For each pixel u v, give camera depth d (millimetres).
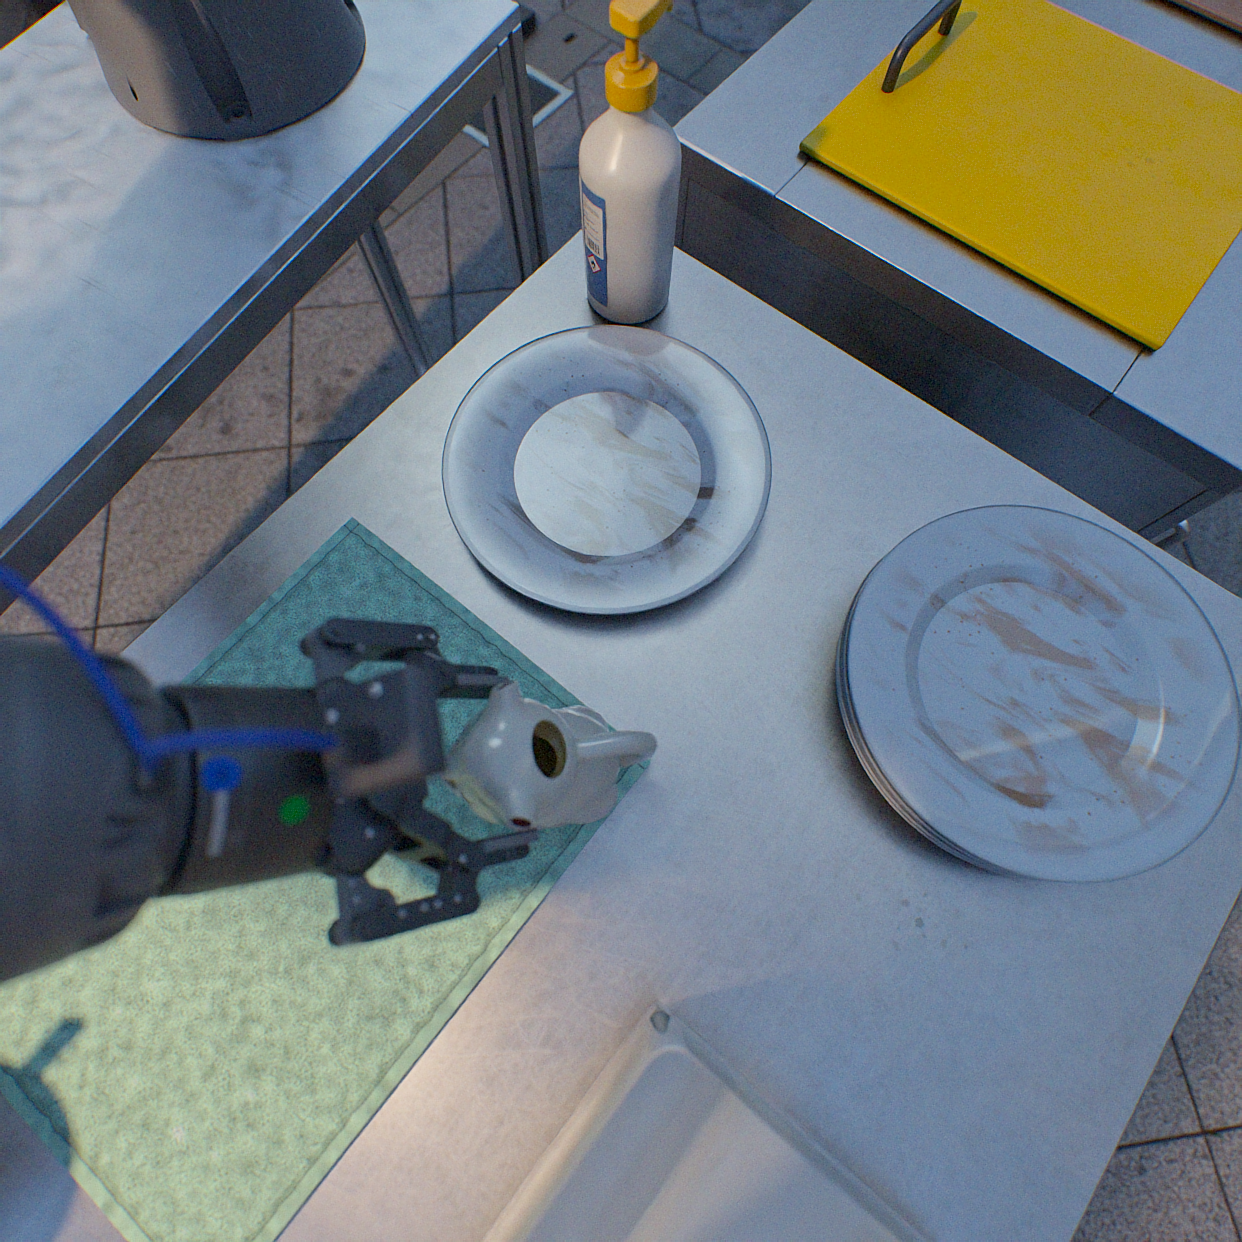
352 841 260
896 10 634
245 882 229
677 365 522
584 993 404
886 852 429
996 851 387
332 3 579
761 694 461
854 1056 395
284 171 576
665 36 1950
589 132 441
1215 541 1466
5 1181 372
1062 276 526
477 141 1819
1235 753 405
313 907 413
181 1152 374
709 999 403
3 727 163
